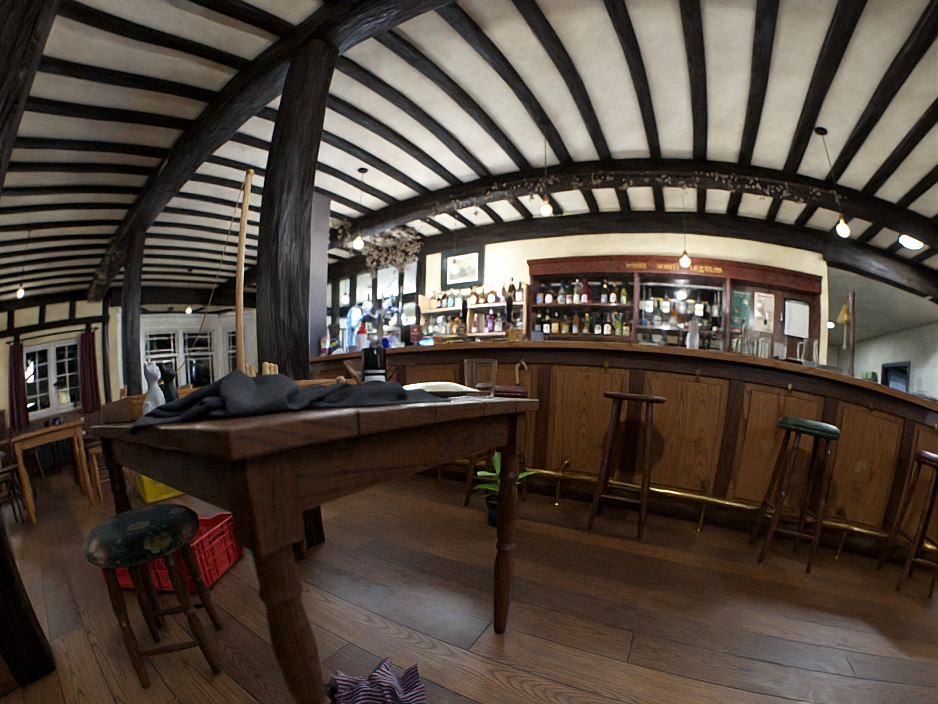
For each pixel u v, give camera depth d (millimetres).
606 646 1076
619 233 3310
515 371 2415
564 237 3606
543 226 3651
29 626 604
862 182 1138
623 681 928
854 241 1983
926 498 1046
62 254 2043
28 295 2392
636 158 2170
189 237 3135
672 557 1676
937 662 674
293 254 1246
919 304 1941
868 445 1471
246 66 866
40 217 1178
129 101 677
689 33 620
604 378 2190
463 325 2864
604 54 1019
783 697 784
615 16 658
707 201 2587
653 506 2272
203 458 408
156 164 1520
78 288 3179
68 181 1028
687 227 2935
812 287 2382
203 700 767
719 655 994
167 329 5346
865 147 770
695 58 806
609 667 985
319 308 3368
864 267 2039
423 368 2806
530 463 2624
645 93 1290
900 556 1465
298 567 1506
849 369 1492
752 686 848
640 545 1812
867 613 1080
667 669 959
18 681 538
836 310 3503
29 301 2447
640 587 1414
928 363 2388
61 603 993
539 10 712
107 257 2456
